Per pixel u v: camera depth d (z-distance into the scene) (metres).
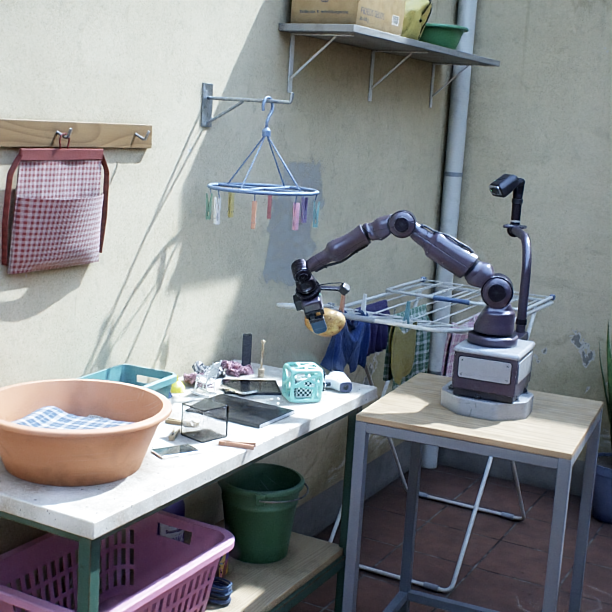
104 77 2.482
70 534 1.938
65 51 2.351
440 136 4.482
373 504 4.241
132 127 2.579
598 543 3.982
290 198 3.371
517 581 3.600
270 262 3.311
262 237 3.247
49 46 2.304
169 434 2.396
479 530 4.036
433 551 3.810
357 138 3.756
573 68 4.289
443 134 4.511
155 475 2.122
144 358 2.778
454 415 2.640
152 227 2.731
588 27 4.241
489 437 2.470
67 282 2.462
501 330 2.645
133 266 2.681
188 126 2.814
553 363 4.477
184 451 2.263
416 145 4.257
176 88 2.743
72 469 2.008
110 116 2.520
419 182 4.340
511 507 4.305
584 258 4.359
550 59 4.331
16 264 2.266
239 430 2.460
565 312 4.425
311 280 2.771
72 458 1.994
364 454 2.604
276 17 3.145
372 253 4.010
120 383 2.317
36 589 2.368
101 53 2.460
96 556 1.934
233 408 2.604
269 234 3.283
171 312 2.861
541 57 4.348
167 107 2.719
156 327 2.808
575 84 4.293
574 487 4.495
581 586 2.934
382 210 4.040
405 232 2.671
